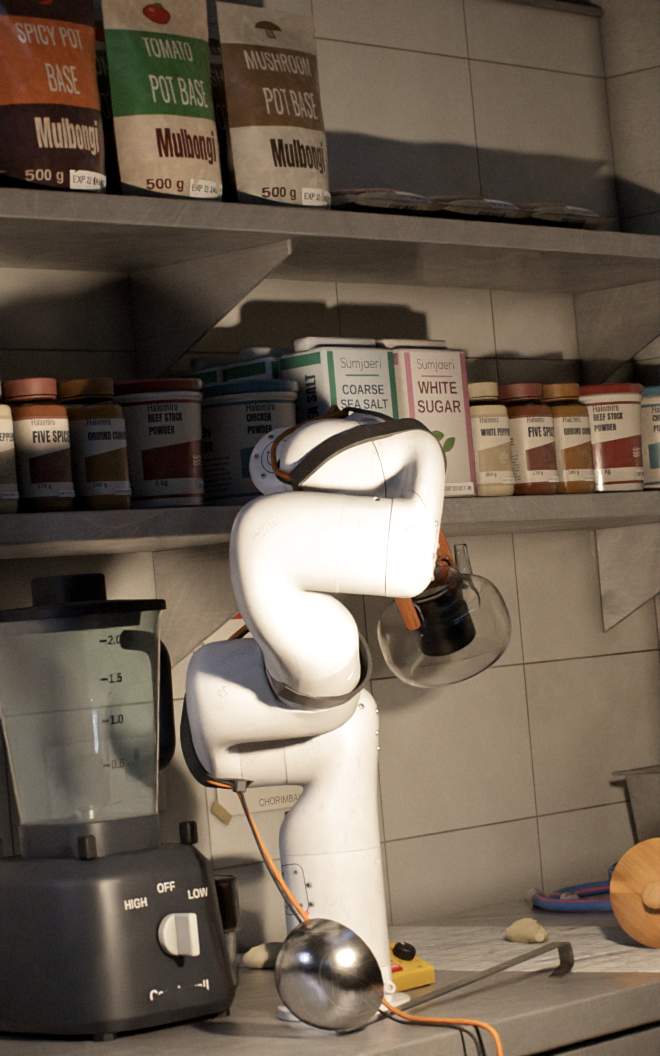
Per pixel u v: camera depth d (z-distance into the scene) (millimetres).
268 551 2490
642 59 4029
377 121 3703
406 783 3632
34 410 2873
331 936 2567
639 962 2933
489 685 3767
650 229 4031
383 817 3595
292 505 2500
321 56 3635
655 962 2920
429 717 3675
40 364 3243
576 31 4033
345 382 3213
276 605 2501
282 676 2570
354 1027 2613
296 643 2519
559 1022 2669
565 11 4017
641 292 3894
